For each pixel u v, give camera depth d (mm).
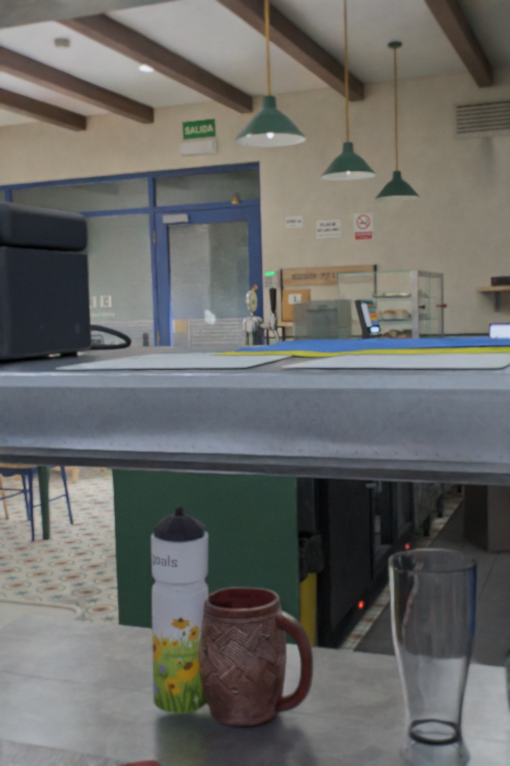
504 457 541
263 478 2951
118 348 1006
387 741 945
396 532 4401
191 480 3044
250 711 976
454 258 6792
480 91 6618
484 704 1024
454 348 776
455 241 6778
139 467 737
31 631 1300
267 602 1034
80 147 7834
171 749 941
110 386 626
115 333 973
